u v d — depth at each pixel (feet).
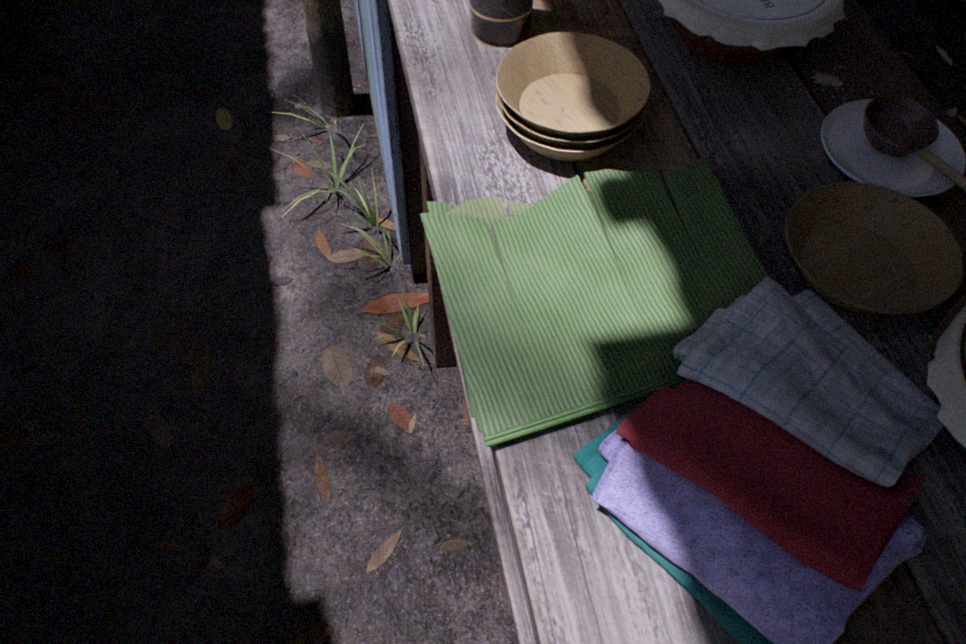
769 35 2.447
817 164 2.451
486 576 4.129
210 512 4.300
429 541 4.230
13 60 6.449
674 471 1.710
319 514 4.305
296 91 6.275
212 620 3.979
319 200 5.627
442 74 2.668
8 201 5.568
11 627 3.942
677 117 2.592
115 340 4.922
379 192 5.682
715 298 2.089
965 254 2.253
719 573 1.607
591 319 2.047
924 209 2.199
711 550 1.622
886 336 2.086
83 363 4.823
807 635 1.523
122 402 4.675
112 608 3.998
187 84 6.318
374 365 4.844
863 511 1.645
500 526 3.266
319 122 6.064
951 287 2.053
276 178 5.743
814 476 1.716
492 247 2.149
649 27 2.836
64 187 5.654
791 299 2.090
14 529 4.226
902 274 2.189
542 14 2.869
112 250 5.332
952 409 1.735
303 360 4.863
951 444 1.909
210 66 6.451
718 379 1.844
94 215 5.508
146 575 4.101
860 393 1.923
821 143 2.506
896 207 2.238
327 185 5.713
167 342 4.913
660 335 2.032
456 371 4.838
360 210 5.580
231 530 4.245
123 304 5.079
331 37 5.539
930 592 1.705
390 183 4.880
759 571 1.576
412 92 2.617
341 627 3.971
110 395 4.700
